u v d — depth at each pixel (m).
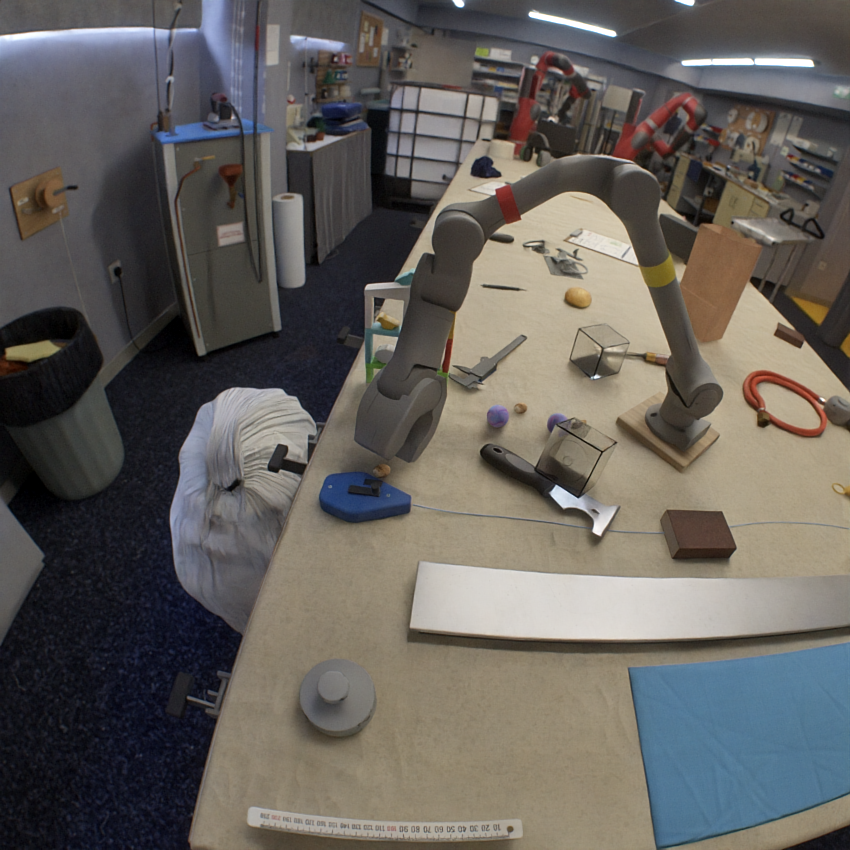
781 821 0.339
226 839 0.251
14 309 1.059
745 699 0.452
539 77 2.607
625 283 1.380
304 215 2.647
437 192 4.068
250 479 0.837
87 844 0.512
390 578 0.507
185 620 1.060
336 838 0.283
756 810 0.349
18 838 0.426
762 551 0.645
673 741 0.406
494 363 0.867
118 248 1.594
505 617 0.478
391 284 0.659
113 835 0.561
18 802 0.489
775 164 4.884
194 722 0.861
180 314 2.070
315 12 2.698
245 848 0.251
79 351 1.057
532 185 0.520
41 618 0.872
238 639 1.074
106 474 1.272
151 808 0.655
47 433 1.010
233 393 0.925
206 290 1.765
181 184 1.378
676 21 3.545
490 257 1.328
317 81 3.258
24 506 1.101
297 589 0.466
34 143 0.953
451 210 0.543
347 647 0.430
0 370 0.885
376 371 0.802
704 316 1.137
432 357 0.592
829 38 2.321
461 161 3.898
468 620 0.467
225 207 1.634
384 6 4.080
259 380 1.923
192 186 1.477
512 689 0.433
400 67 5.275
